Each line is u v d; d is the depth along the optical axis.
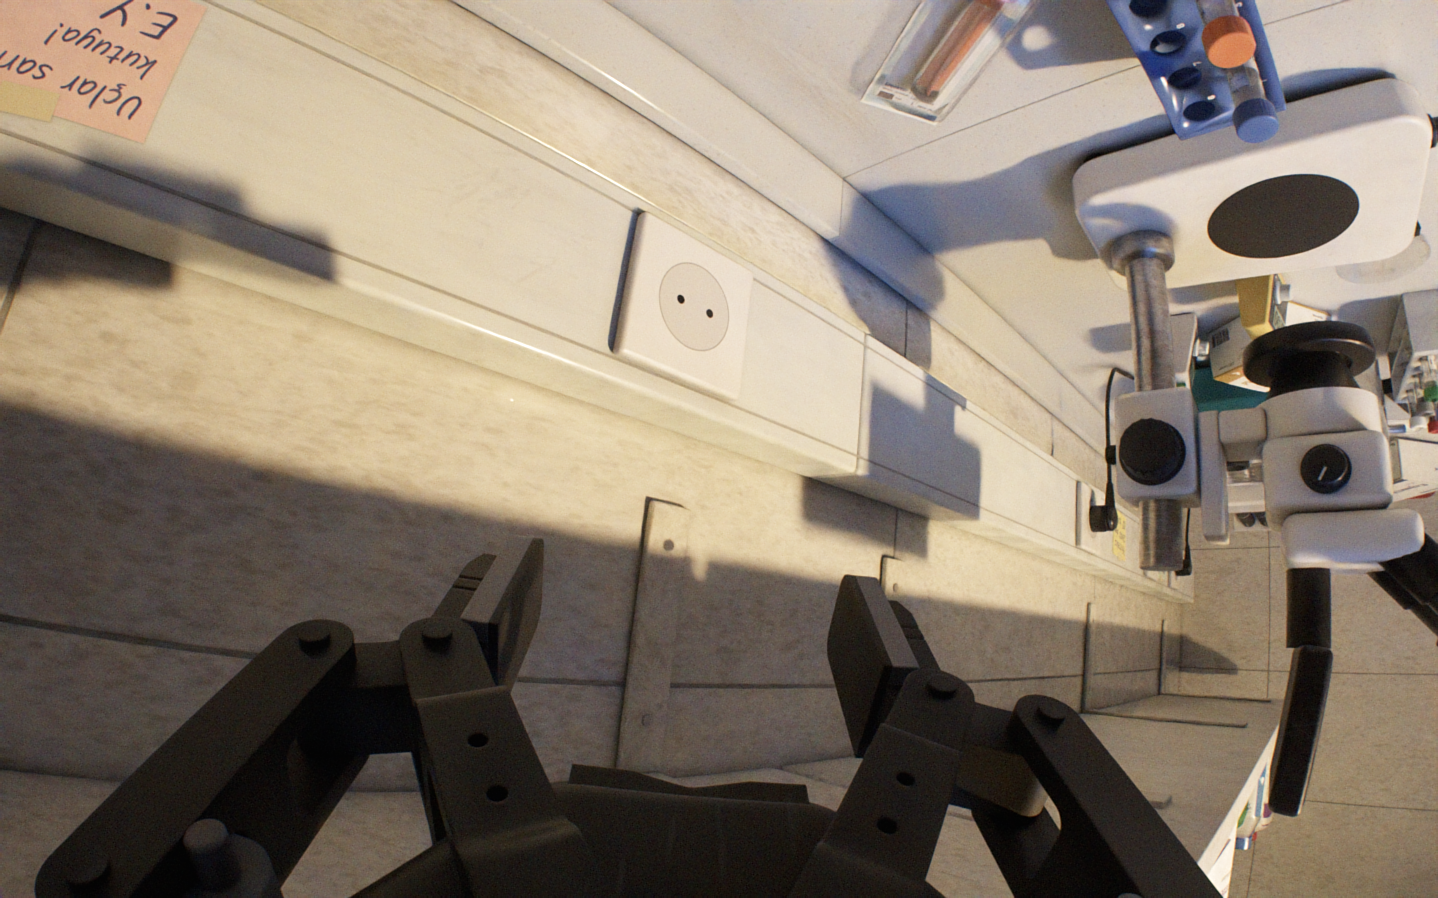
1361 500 0.327
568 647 0.358
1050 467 0.746
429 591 0.308
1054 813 0.362
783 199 0.500
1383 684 1.134
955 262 0.662
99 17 0.174
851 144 0.509
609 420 0.390
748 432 0.402
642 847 0.071
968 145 0.488
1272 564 1.380
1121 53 0.368
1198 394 0.777
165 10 0.191
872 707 0.117
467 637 0.102
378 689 0.093
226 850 0.058
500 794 0.069
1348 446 0.337
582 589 0.368
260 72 0.220
